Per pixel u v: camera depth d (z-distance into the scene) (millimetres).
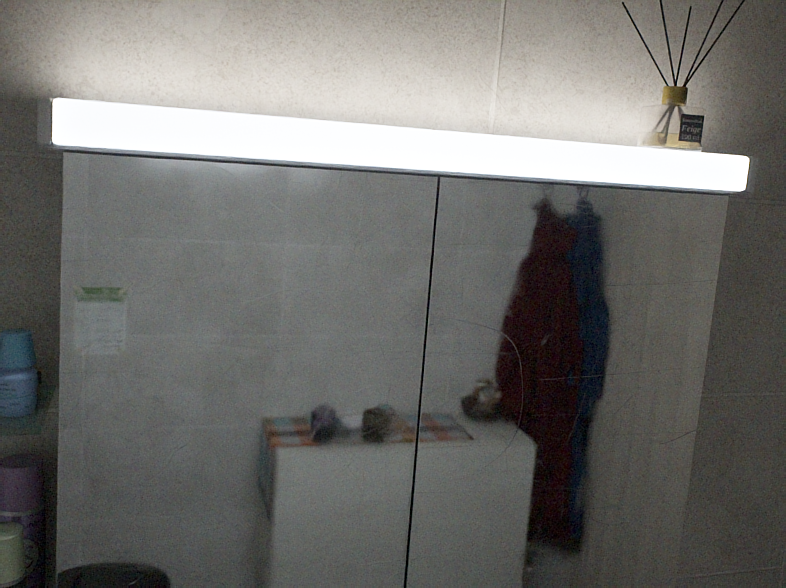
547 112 1090
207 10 943
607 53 1102
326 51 991
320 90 996
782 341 1272
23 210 920
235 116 826
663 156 981
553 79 1085
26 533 918
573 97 1098
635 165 971
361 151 870
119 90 929
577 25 1082
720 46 1152
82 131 786
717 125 1172
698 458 1262
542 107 1087
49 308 946
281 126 841
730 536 1307
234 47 958
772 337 1265
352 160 869
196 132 817
